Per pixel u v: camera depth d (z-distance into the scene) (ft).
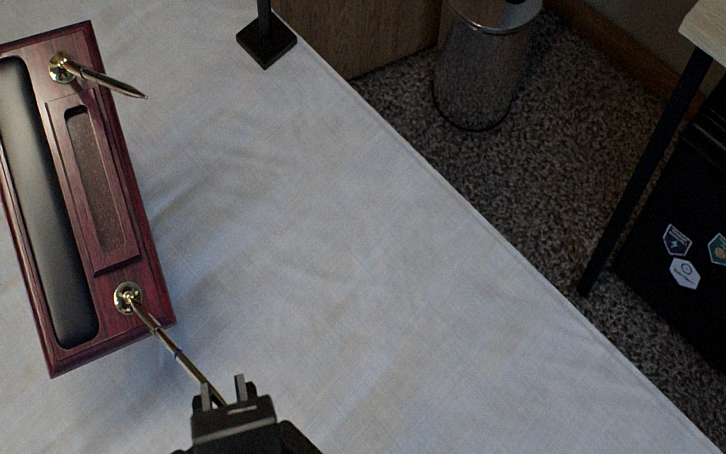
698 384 5.551
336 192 2.907
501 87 6.151
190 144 2.984
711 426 5.408
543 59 6.948
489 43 5.730
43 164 2.061
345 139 3.024
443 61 6.197
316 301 2.693
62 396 2.499
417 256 2.792
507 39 5.707
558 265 5.965
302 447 1.512
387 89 6.718
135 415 2.480
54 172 2.071
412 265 2.774
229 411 1.197
